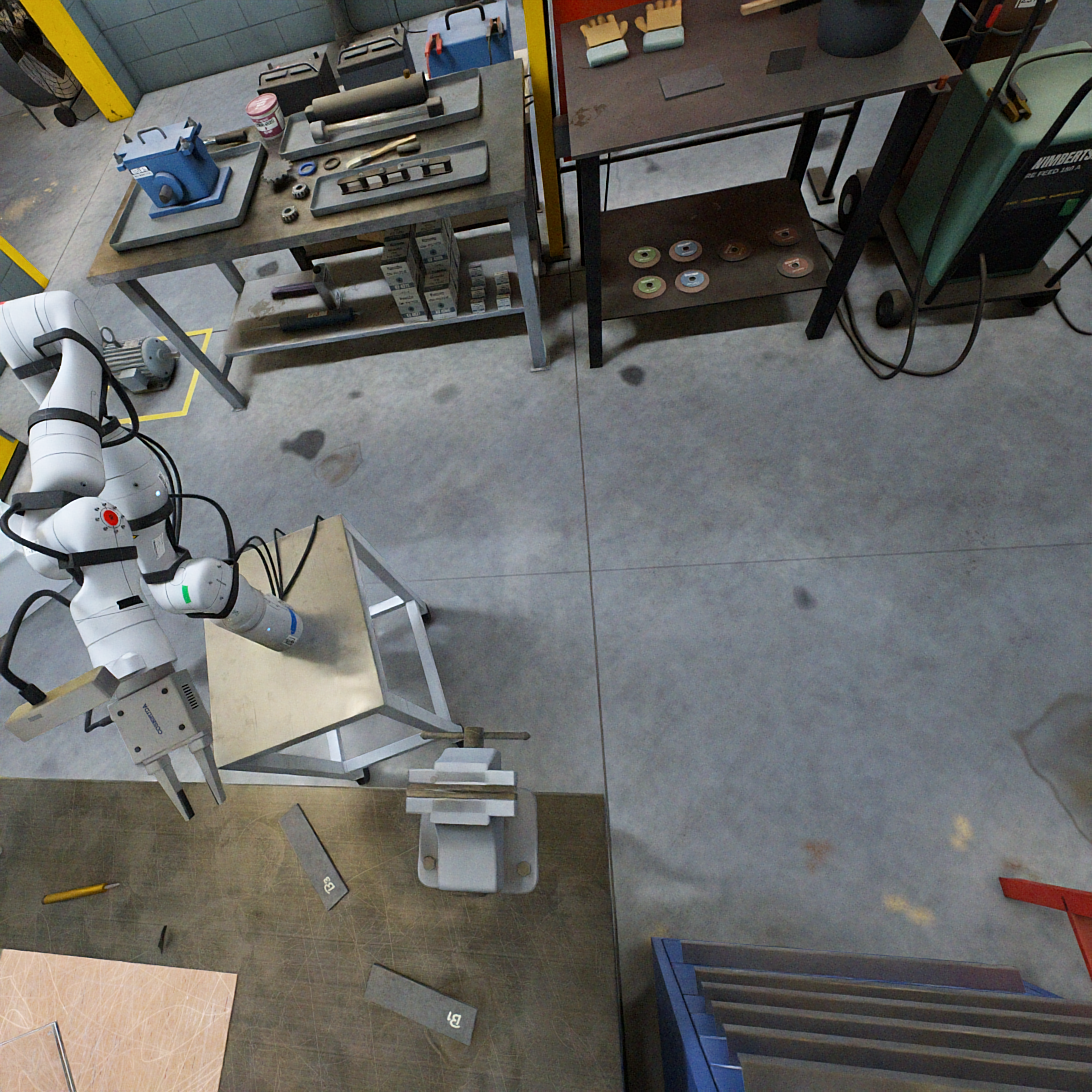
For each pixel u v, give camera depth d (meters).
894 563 1.665
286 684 1.132
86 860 0.902
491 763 0.728
